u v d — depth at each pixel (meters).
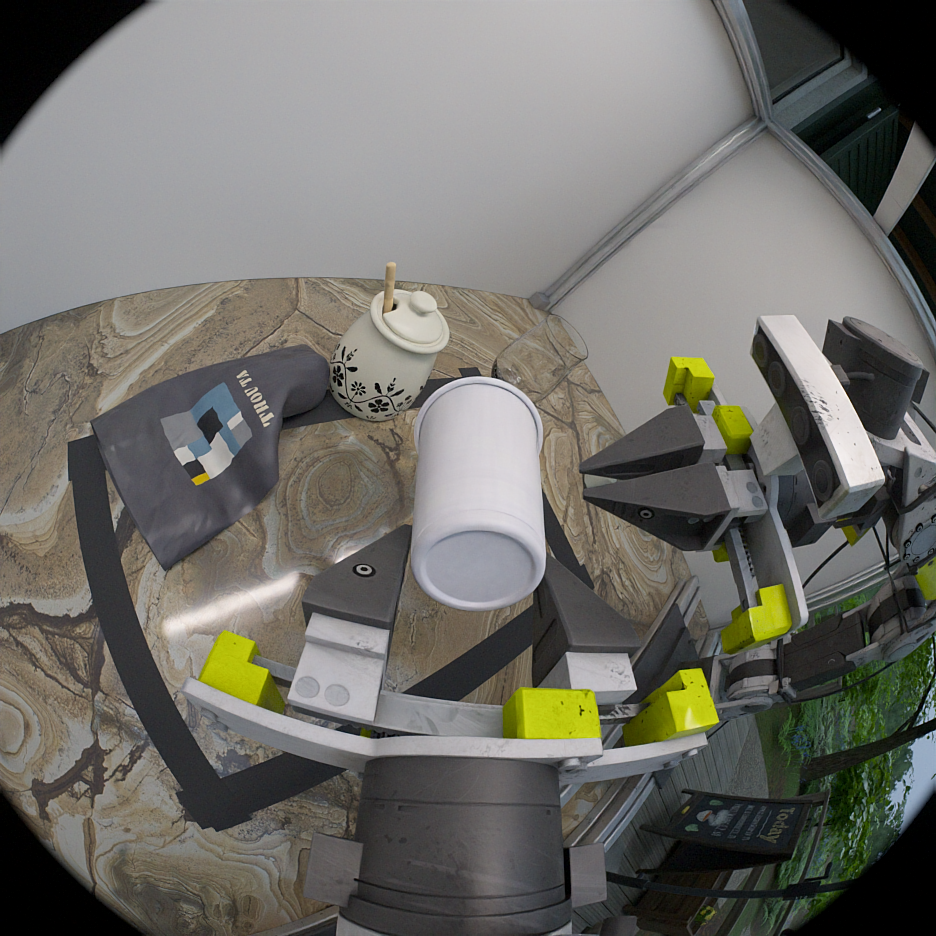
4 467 0.117
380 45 0.144
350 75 0.167
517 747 0.067
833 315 0.333
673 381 0.194
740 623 0.116
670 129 0.315
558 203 0.450
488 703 0.305
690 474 0.139
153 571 0.196
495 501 0.117
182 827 0.106
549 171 0.378
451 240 0.457
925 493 0.076
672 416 0.160
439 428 0.163
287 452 0.304
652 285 0.566
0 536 0.101
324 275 0.412
